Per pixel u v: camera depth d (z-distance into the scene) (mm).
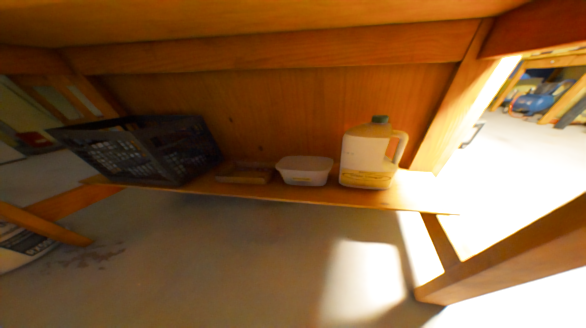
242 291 542
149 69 581
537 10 289
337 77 558
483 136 1856
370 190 607
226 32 447
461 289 374
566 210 194
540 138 1756
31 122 1918
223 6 292
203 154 793
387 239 703
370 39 438
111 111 738
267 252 663
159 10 302
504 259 257
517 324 455
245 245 694
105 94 698
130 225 807
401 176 688
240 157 896
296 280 568
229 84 628
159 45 523
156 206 927
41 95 1863
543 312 476
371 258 631
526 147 1550
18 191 1093
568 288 528
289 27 418
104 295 541
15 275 605
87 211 904
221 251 672
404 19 382
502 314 475
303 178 606
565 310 479
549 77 2639
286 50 483
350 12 334
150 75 649
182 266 620
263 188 634
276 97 636
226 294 535
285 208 888
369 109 616
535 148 1524
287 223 795
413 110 596
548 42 264
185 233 756
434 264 605
